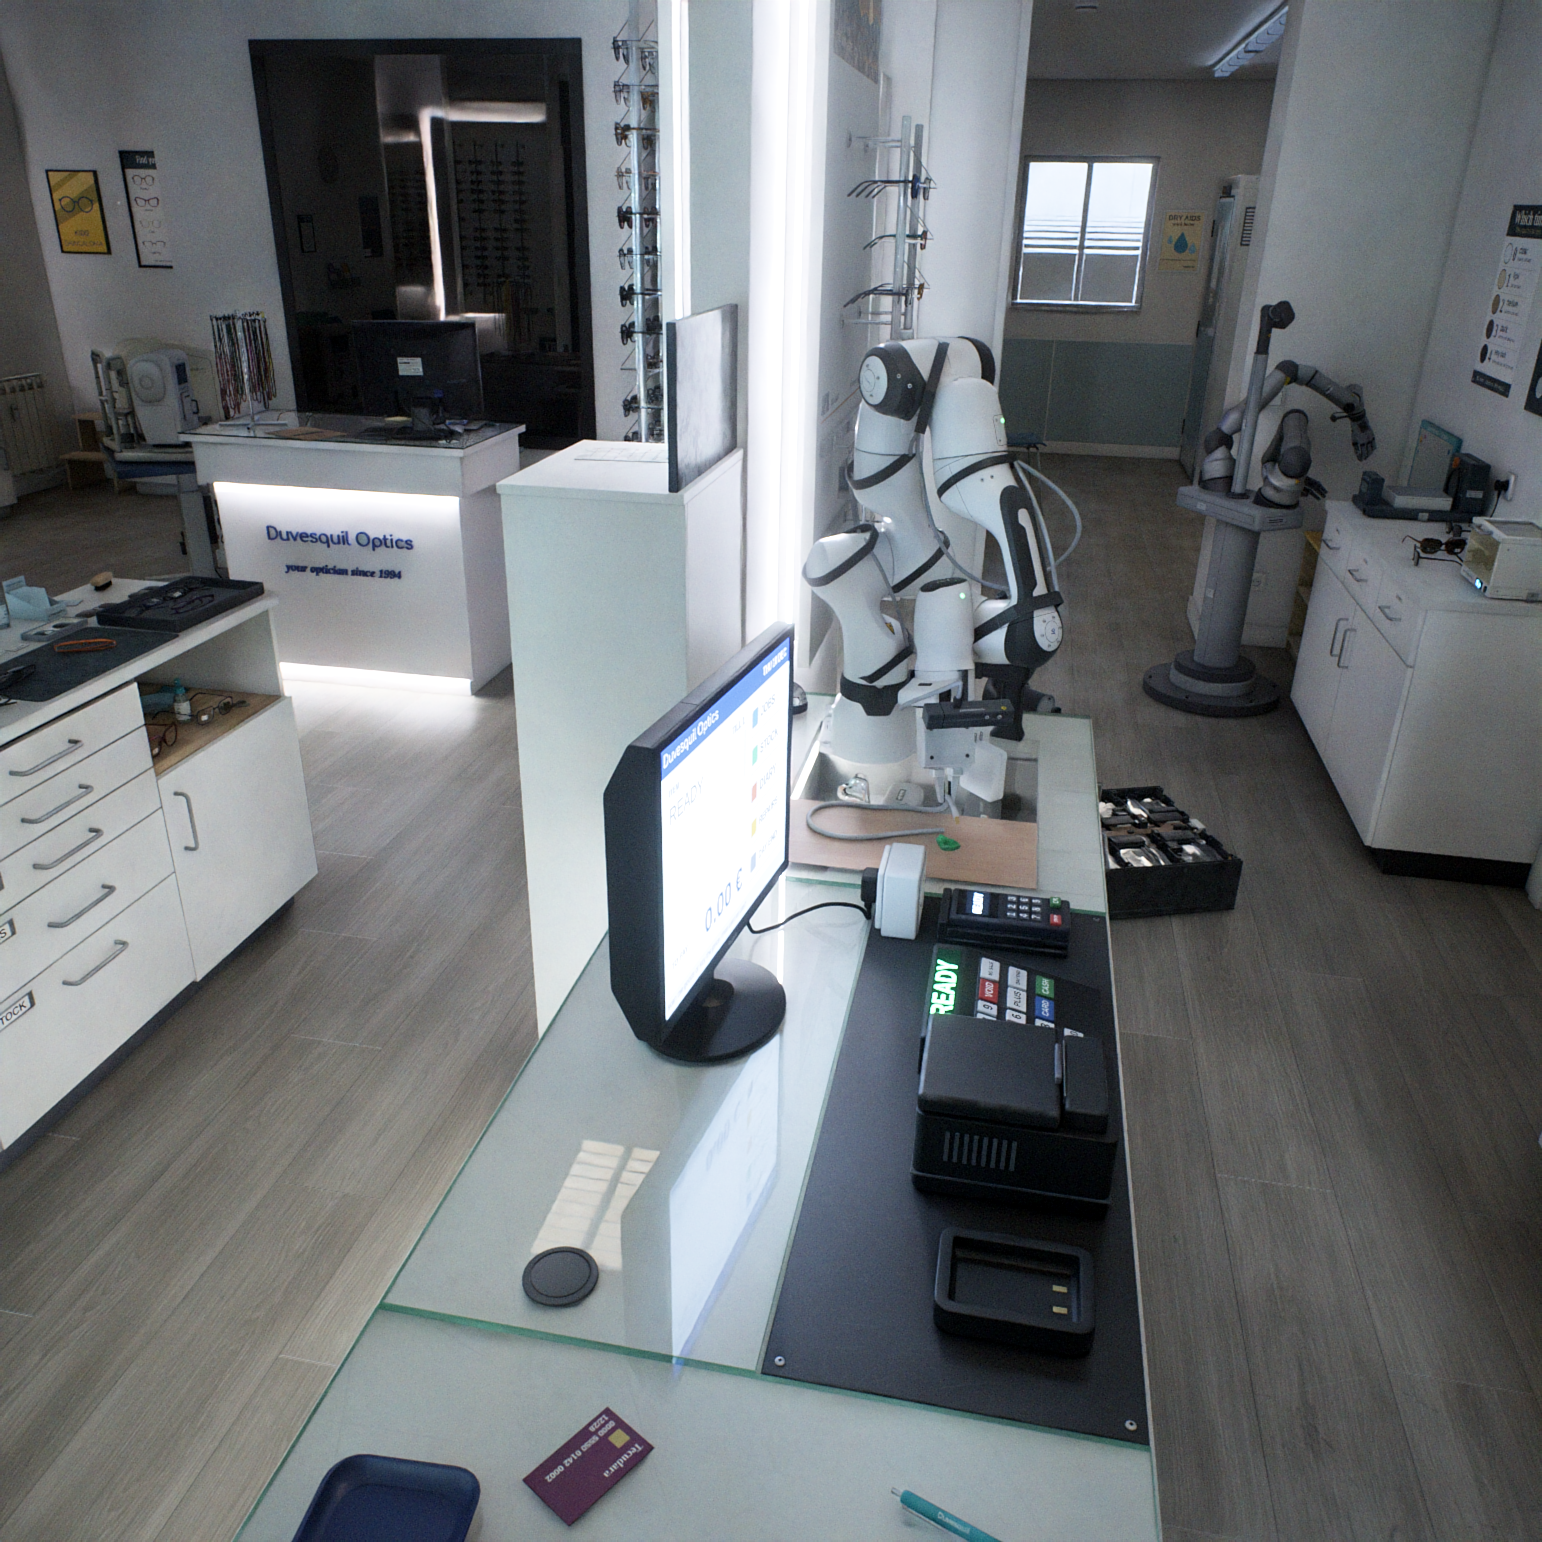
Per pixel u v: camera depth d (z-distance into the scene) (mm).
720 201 2356
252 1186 2522
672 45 2380
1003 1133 1186
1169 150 9309
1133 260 9751
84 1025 2641
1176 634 5933
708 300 2433
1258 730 4845
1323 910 3597
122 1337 2184
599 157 5526
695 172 2345
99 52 7633
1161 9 6015
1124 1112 1357
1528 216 4222
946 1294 1082
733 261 2395
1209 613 5025
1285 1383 2138
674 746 1198
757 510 2683
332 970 3232
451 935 3396
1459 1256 2406
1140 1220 2478
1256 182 8323
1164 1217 2486
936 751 1856
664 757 1178
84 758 2571
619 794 1178
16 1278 2298
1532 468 3984
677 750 1207
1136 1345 1073
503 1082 2833
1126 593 6558
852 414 3258
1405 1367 2171
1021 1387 1033
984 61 5385
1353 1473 1987
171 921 2892
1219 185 9335
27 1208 2457
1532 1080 2902
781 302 2718
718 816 1349
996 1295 1105
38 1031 2512
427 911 3508
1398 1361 2183
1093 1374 1045
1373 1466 1998
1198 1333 2230
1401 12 4750
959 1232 1148
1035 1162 1192
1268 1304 2292
